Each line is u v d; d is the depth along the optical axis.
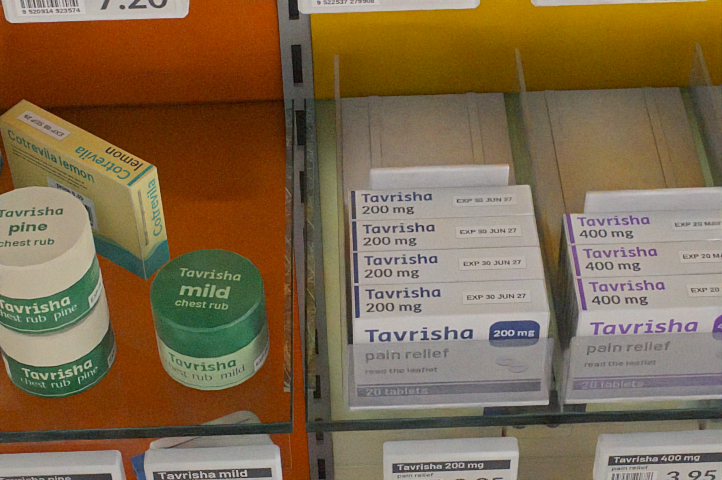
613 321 0.716
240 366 0.751
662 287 0.720
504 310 0.712
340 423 0.746
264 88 0.918
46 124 0.803
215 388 0.756
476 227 0.751
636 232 0.746
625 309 0.711
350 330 0.784
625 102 0.908
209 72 0.908
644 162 0.870
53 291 0.704
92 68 0.903
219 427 0.746
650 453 0.745
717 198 0.753
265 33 0.889
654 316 0.714
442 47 0.900
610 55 0.907
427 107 0.908
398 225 0.753
